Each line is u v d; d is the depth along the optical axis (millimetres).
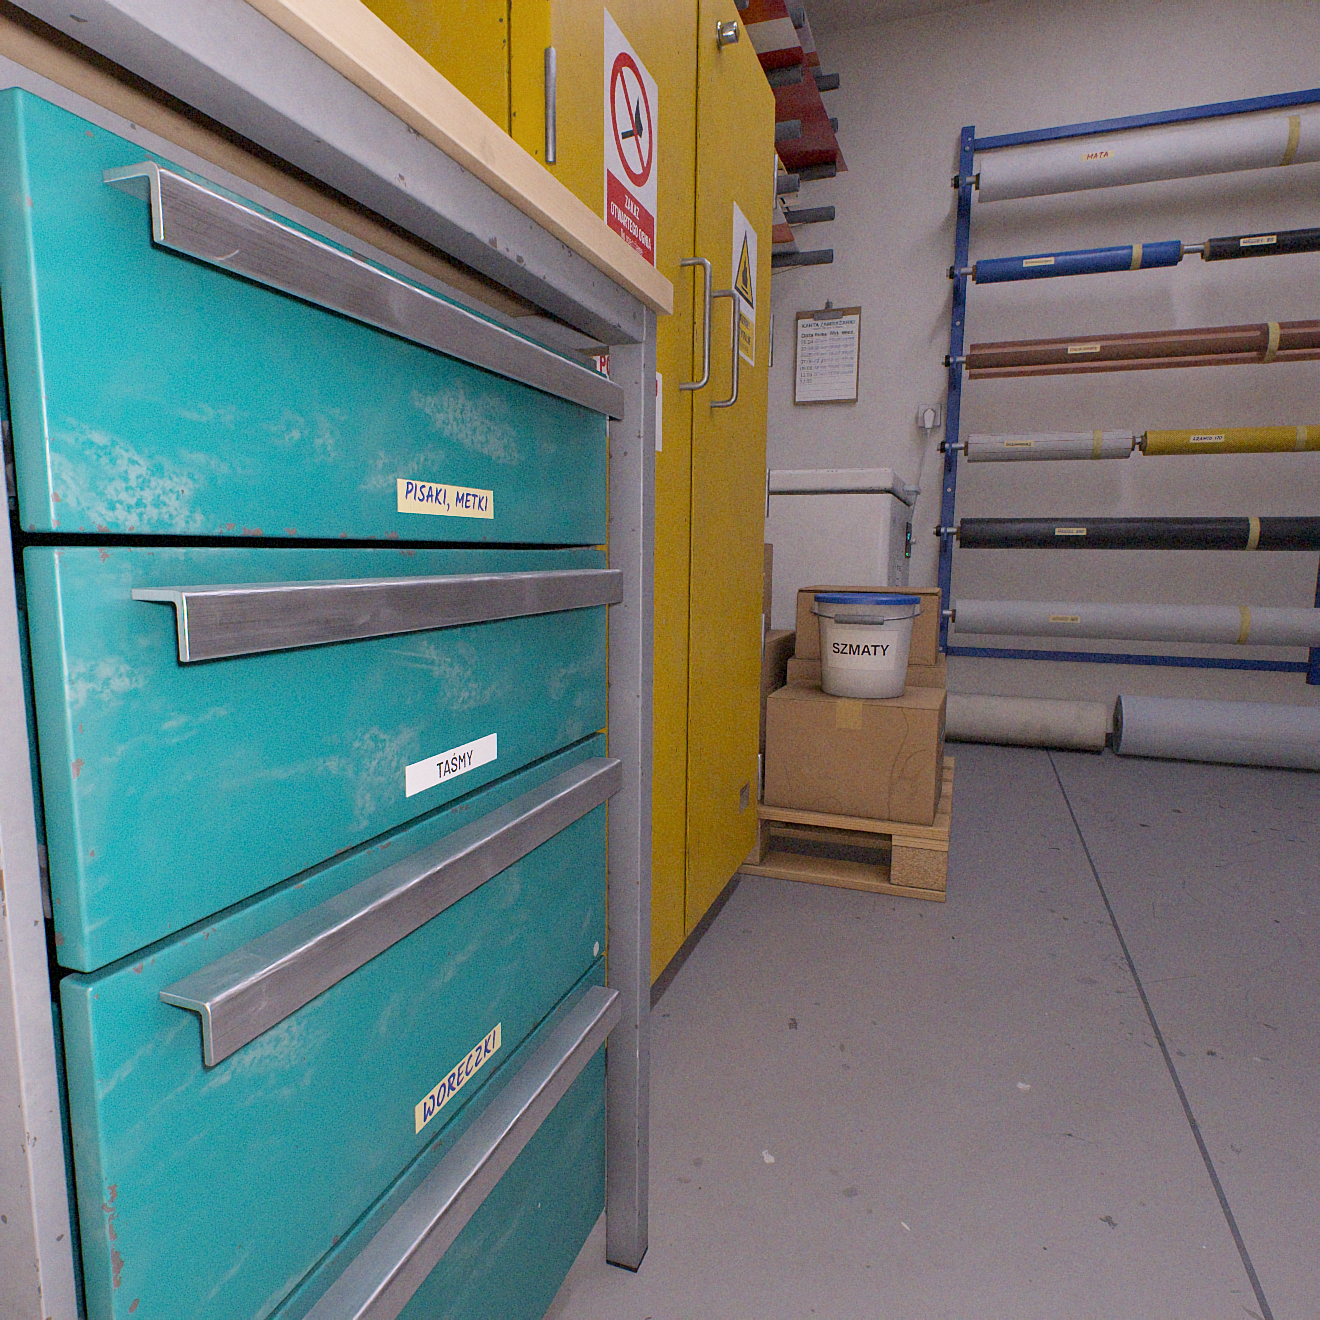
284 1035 367
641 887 715
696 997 1226
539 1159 609
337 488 380
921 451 2937
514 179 445
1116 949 1387
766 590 2092
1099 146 2483
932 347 2887
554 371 516
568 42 753
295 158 348
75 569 270
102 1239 295
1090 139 2659
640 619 683
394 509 418
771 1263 769
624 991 728
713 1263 769
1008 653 2893
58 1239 292
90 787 279
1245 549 2495
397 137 372
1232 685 2698
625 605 686
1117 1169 891
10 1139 284
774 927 1457
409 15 762
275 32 306
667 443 1049
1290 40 2460
